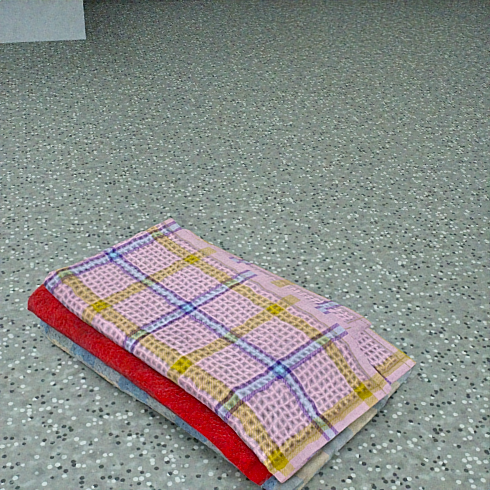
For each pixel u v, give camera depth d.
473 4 1.345
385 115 0.922
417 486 0.457
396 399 0.518
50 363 0.537
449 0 1.362
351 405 0.487
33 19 1.087
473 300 0.615
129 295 0.538
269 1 1.318
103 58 1.055
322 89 0.986
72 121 0.878
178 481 0.455
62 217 0.701
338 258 0.659
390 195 0.756
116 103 0.925
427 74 1.044
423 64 1.077
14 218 0.697
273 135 0.864
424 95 0.980
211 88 0.976
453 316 0.597
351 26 1.215
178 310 0.526
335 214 0.722
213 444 0.465
